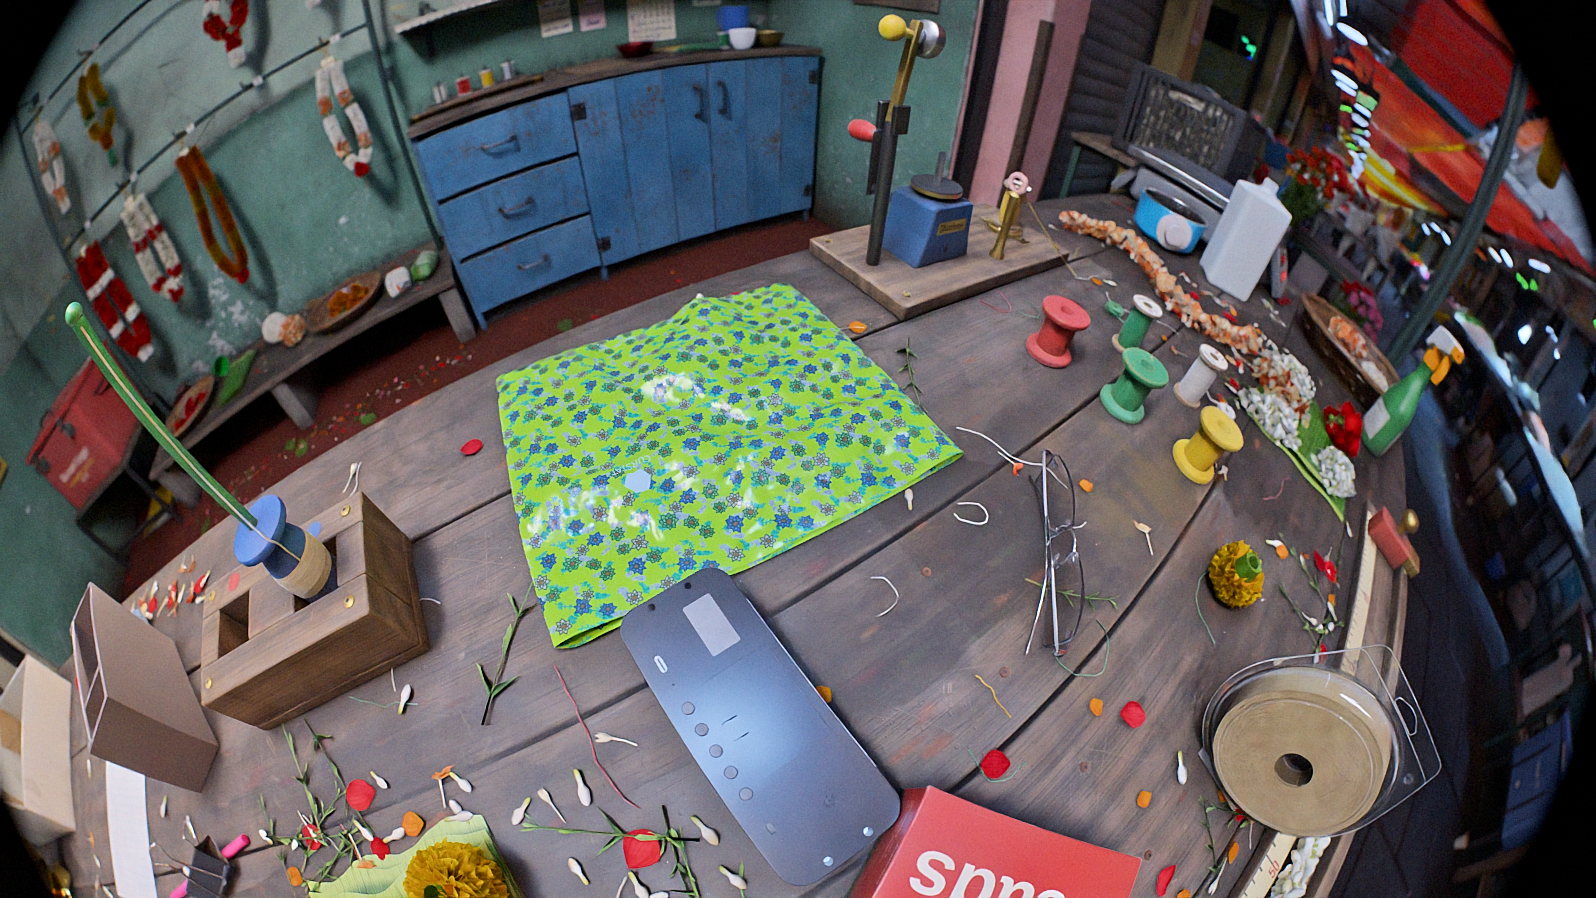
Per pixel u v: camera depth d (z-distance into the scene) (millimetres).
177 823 103
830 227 2053
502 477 317
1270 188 417
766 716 207
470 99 1053
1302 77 2286
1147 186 679
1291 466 339
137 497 990
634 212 1605
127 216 441
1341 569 262
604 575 268
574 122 1240
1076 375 397
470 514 298
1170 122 842
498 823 184
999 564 284
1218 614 252
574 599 253
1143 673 234
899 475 318
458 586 265
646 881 175
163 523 981
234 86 595
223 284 1012
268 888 113
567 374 360
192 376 1076
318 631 177
